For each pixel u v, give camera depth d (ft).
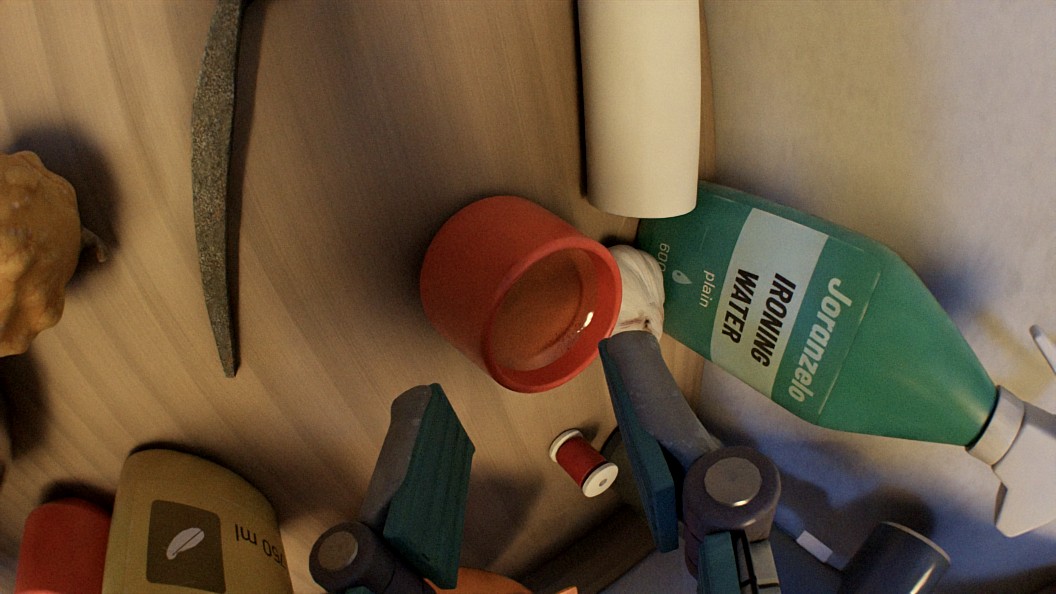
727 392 1.140
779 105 0.614
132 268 0.318
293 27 0.326
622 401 0.242
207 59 0.256
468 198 0.545
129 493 0.305
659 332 0.635
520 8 0.456
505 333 0.469
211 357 0.418
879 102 0.441
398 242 0.515
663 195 0.521
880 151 0.482
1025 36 0.173
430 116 0.466
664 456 0.207
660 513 0.190
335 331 0.513
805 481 0.960
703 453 0.189
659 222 0.701
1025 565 0.306
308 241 0.446
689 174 0.521
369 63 0.395
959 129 0.337
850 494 0.809
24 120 0.165
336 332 0.514
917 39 0.326
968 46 0.260
